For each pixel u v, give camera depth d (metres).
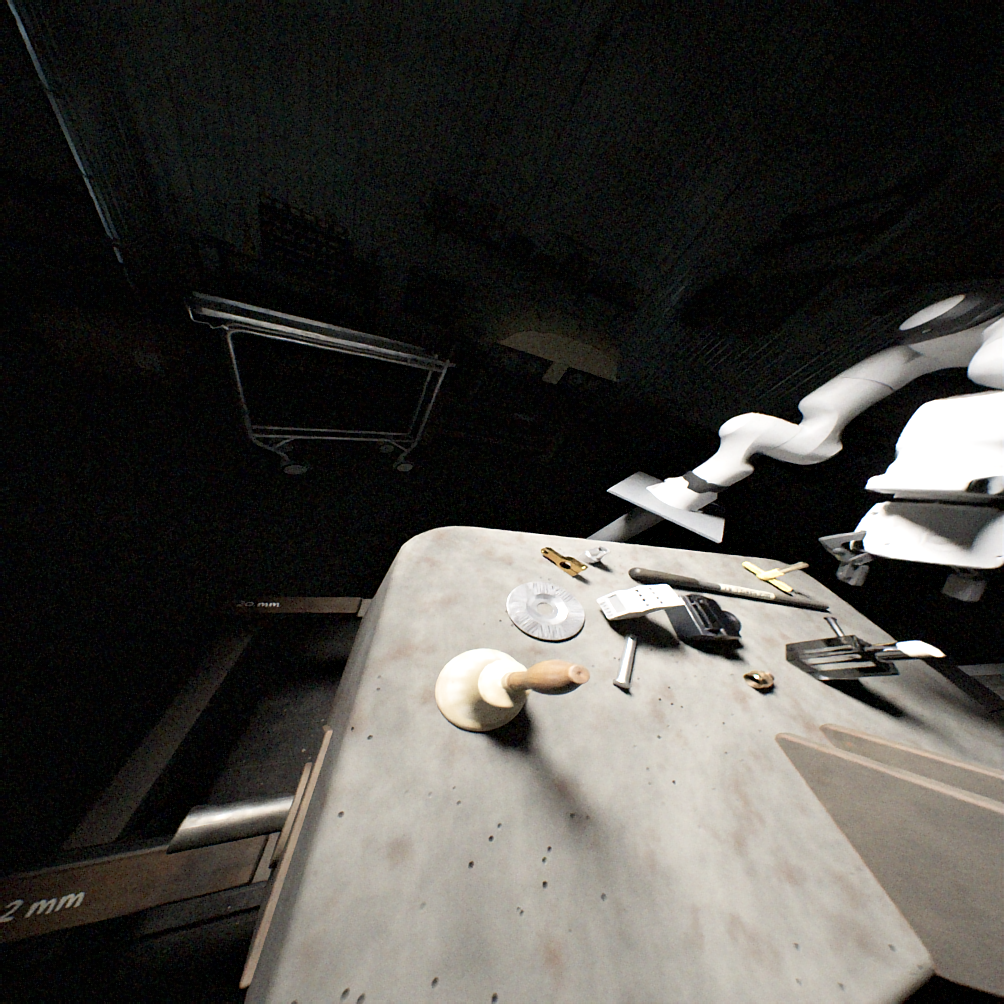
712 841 0.222
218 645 0.581
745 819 0.240
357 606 0.666
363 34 2.716
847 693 0.399
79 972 0.409
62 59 2.440
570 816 0.210
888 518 0.343
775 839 0.235
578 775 0.232
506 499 1.906
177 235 3.748
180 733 0.468
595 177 3.590
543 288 4.544
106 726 0.603
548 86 3.020
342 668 0.817
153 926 0.449
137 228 3.406
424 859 0.175
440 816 0.191
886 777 0.243
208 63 2.780
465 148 3.326
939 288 2.478
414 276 4.268
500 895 0.172
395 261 4.129
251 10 2.586
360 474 1.651
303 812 0.261
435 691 0.251
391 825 0.182
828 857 0.235
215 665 0.553
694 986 0.165
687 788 0.247
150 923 0.451
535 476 2.368
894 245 2.772
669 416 3.438
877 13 2.782
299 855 0.201
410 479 1.763
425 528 1.424
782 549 2.631
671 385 4.920
